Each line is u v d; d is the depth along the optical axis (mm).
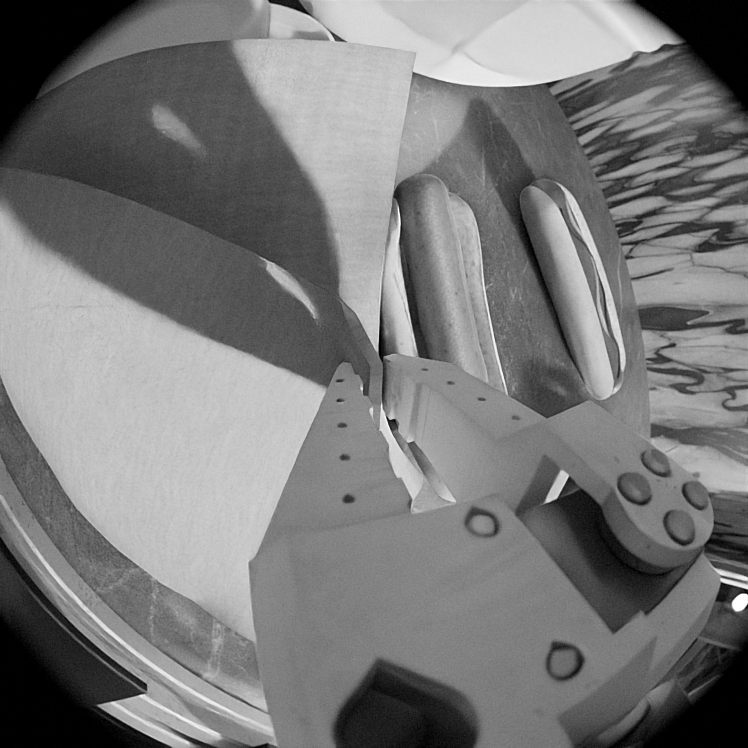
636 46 53
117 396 63
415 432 91
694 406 246
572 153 213
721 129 90
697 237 175
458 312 110
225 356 78
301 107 76
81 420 58
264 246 95
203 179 80
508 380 175
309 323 89
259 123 76
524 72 97
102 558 85
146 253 56
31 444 71
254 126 76
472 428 67
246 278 73
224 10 60
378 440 62
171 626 97
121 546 69
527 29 63
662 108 128
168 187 77
